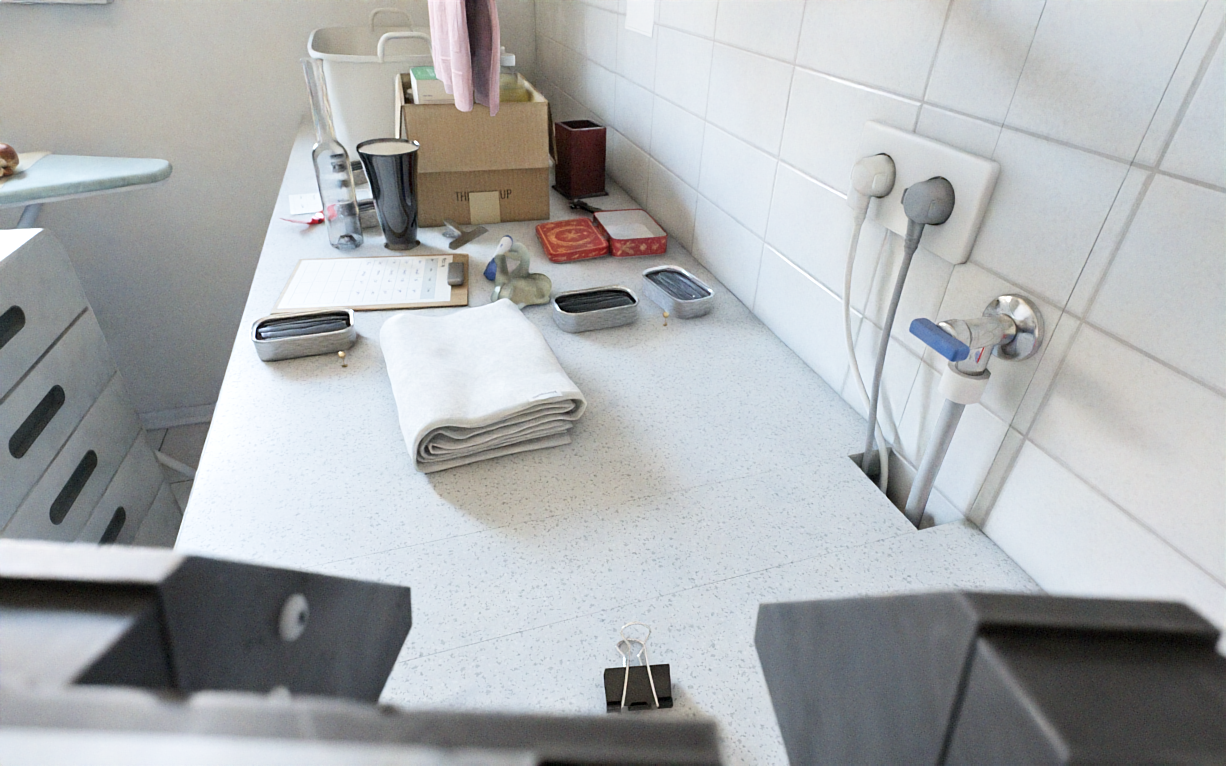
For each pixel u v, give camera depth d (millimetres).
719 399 695
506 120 1014
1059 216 444
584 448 619
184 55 1570
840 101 639
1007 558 524
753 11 761
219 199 1757
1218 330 366
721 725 402
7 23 1443
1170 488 402
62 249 1120
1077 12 414
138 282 1803
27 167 1333
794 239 747
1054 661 63
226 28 1568
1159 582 416
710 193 929
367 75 1248
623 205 1207
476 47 624
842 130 642
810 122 689
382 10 1618
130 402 1294
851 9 607
